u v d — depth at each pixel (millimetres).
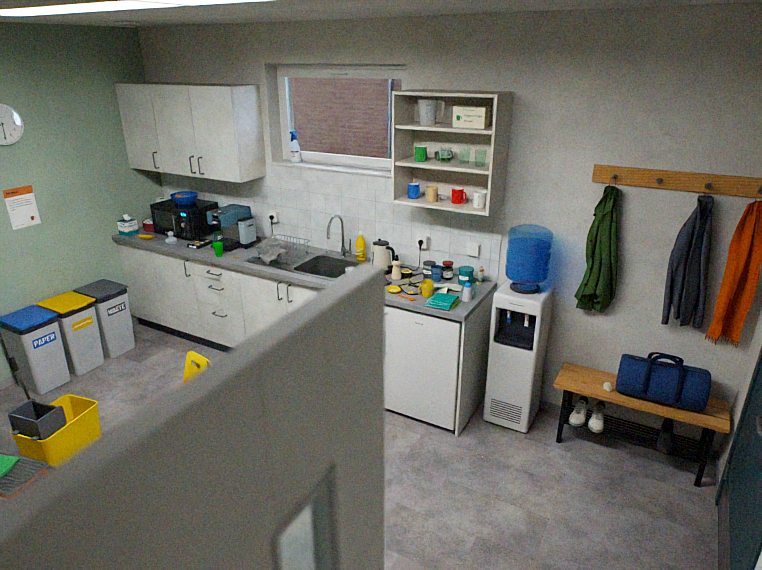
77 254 4528
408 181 3749
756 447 2440
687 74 2830
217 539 633
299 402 743
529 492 3181
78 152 4373
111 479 481
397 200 3608
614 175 3088
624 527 2943
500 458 3449
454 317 3305
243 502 667
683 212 3055
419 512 3047
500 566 2724
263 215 4622
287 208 4464
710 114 2839
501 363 3552
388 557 2776
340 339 816
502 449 3528
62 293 4477
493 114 3094
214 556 634
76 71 4239
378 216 4055
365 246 4131
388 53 3594
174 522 563
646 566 2719
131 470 500
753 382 2765
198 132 4242
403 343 3594
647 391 3170
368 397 945
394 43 3551
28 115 3996
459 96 3155
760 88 2702
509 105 3271
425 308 3387
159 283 4718
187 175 4466
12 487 2568
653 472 3327
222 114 4060
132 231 4763
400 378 3710
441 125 3407
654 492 3176
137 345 4817
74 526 455
